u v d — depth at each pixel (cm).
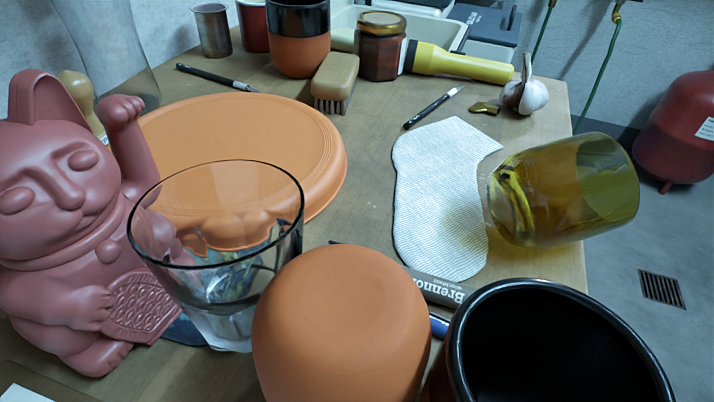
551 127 44.8
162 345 22.9
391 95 48.6
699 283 140.4
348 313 14.7
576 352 17.0
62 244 17.1
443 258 28.7
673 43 167.9
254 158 33.2
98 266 18.4
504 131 43.5
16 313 17.3
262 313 15.1
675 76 175.7
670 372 114.1
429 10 105.9
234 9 64.3
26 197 15.0
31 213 15.3
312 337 13.8
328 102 43.7
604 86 189.7
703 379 112.8
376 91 49.2
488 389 21.0
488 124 44.5
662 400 12.7
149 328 22.1
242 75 50.7
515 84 44.8
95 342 20.4
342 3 101.3
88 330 18.6
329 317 14.5
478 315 16.3
